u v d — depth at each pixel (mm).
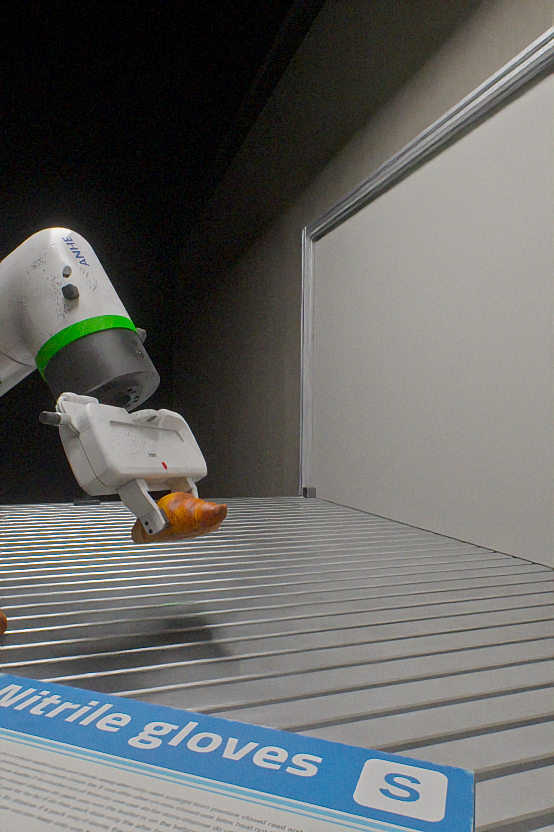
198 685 449
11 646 518
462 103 996
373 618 605
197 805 205
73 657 497
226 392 3170
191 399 4162
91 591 695
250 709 408
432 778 223
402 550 939
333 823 197
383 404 1282
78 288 566
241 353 2889
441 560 872
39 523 1144
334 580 757
